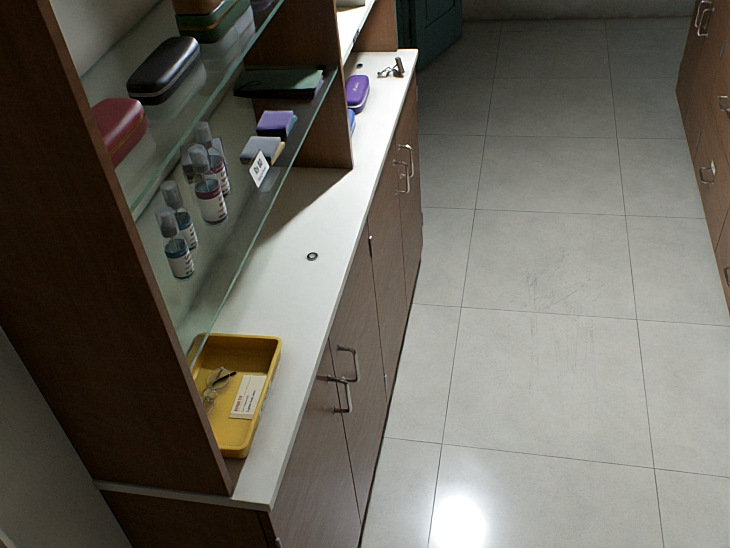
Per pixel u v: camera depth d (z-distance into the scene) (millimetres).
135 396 981
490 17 4457
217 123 1524
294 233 1604
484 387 2322
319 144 1750
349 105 1968
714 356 2332
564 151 3307
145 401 984
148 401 982
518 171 3222
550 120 3523
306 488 1340
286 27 1566
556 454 2112
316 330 1369
